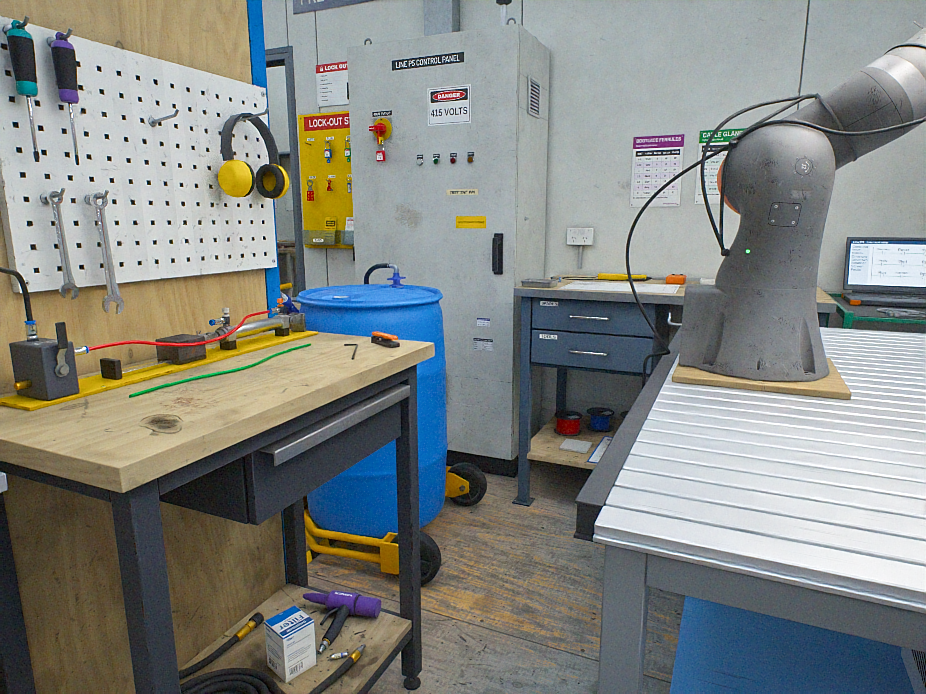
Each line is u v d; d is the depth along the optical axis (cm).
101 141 107.5
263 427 89.0
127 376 105.7
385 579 197.5
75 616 112.6
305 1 317.4
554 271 288.9
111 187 109.8
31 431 80.1
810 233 101.2
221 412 87.9
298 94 330.1
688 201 258.8
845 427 85.6
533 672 156.9
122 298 115.9
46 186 99.7
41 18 98.8
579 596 188.6
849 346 140.3
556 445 254.2
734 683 122.3
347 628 143.8
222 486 98.1
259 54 142.3
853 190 233.7
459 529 229.4
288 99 333.3
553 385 299.8
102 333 112.8
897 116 99.8
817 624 52.4
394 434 134.5
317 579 197.6
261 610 150.4
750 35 238.3
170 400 93.8
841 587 50.4
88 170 105.8
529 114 251.3
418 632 149.4
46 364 90.4
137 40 114.3
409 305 192.3
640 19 253.5
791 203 99.1
